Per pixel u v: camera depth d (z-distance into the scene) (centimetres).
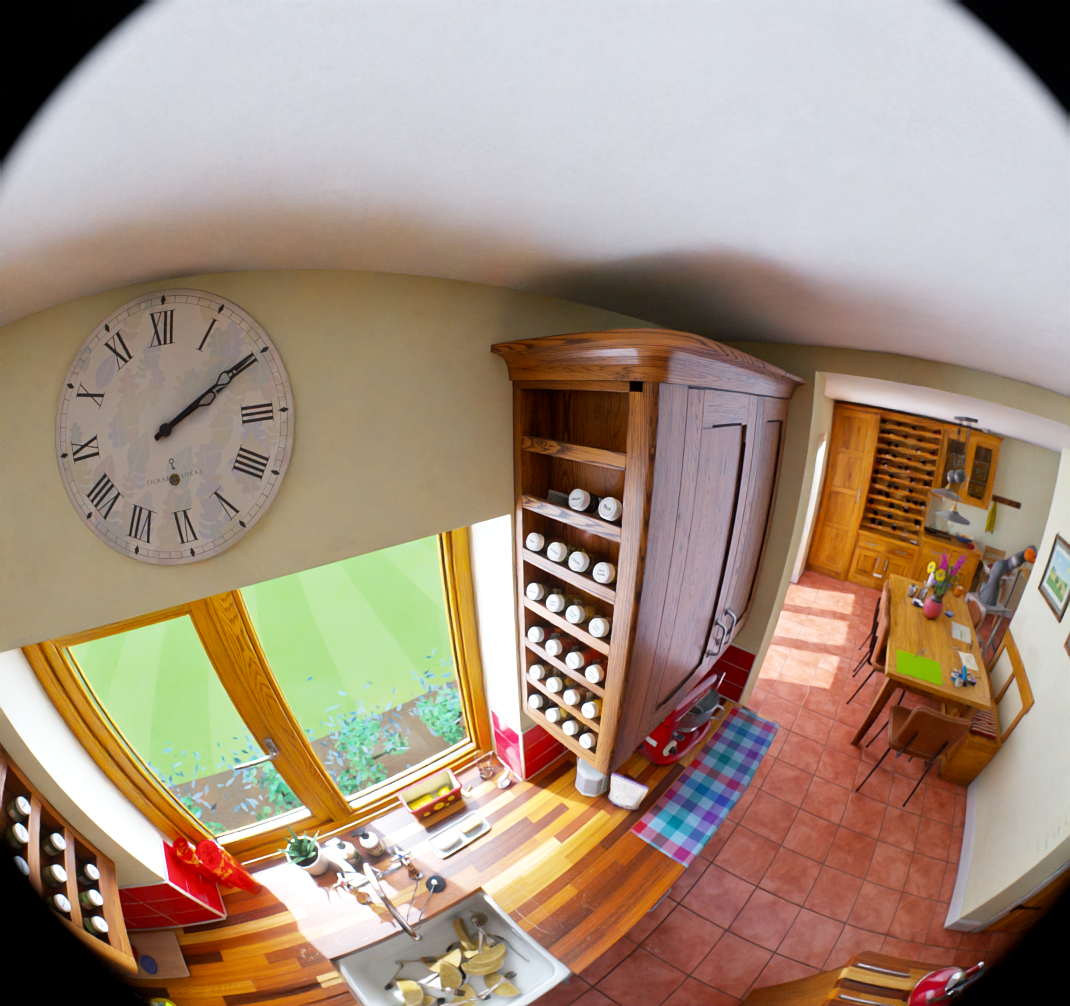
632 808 102.7
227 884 47.8
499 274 60.7
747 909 98.9
